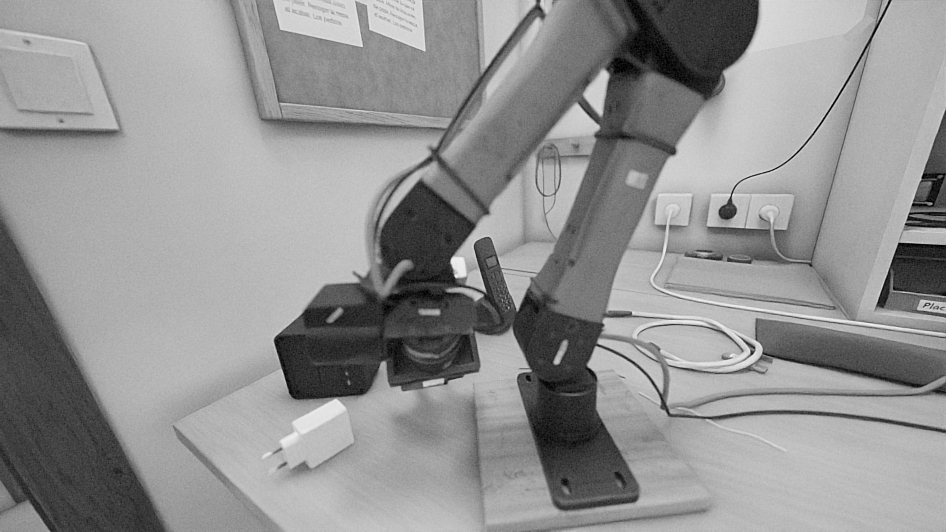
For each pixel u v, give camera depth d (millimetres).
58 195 360
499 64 294
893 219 525
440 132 833
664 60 245
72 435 387
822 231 824
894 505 294
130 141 399
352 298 282
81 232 377
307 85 543
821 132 798
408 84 713
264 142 516
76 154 367
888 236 534
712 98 882
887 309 578
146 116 407
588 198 289
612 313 652
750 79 834
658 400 433
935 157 705
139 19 392
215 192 474
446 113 821
